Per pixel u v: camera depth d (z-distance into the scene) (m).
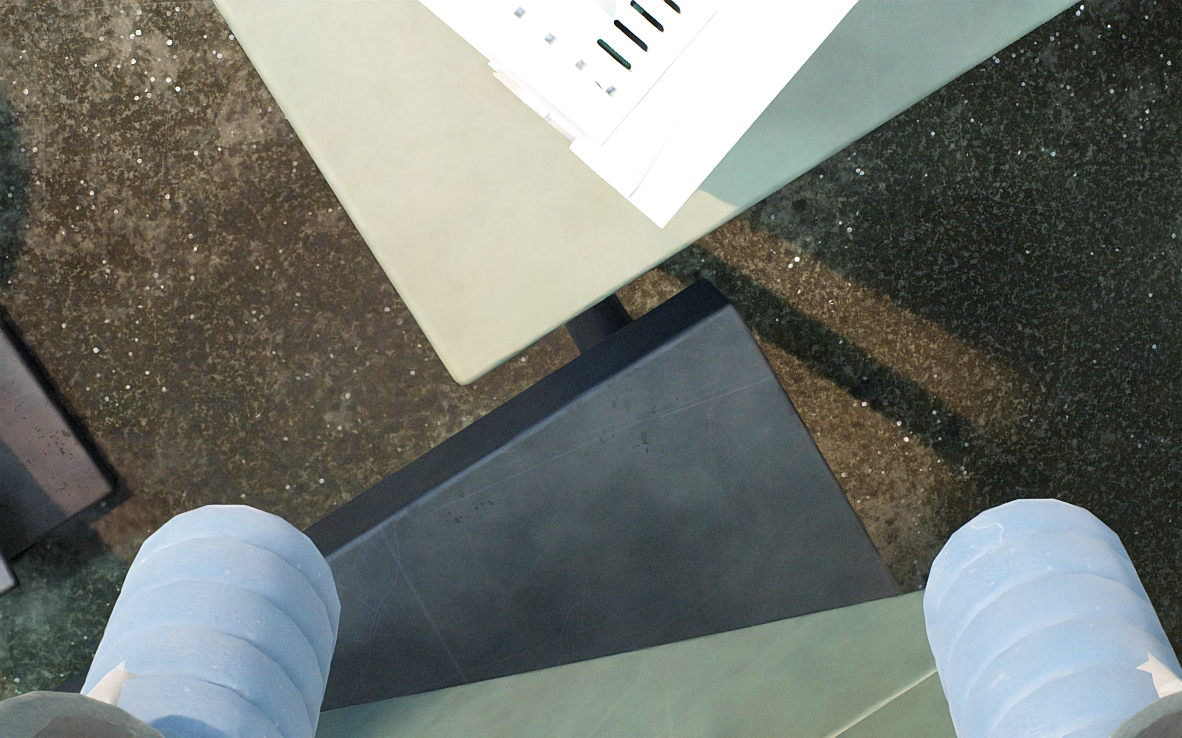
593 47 0.285
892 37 0.392
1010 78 1.405
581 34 0.284
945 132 1.406
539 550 0.760
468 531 0.753
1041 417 1.472
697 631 0.779
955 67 0.396
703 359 0.753
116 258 1.323
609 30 0.285
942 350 1.445
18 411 1.311
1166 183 1.446
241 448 1.370
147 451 1.359
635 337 0.768
